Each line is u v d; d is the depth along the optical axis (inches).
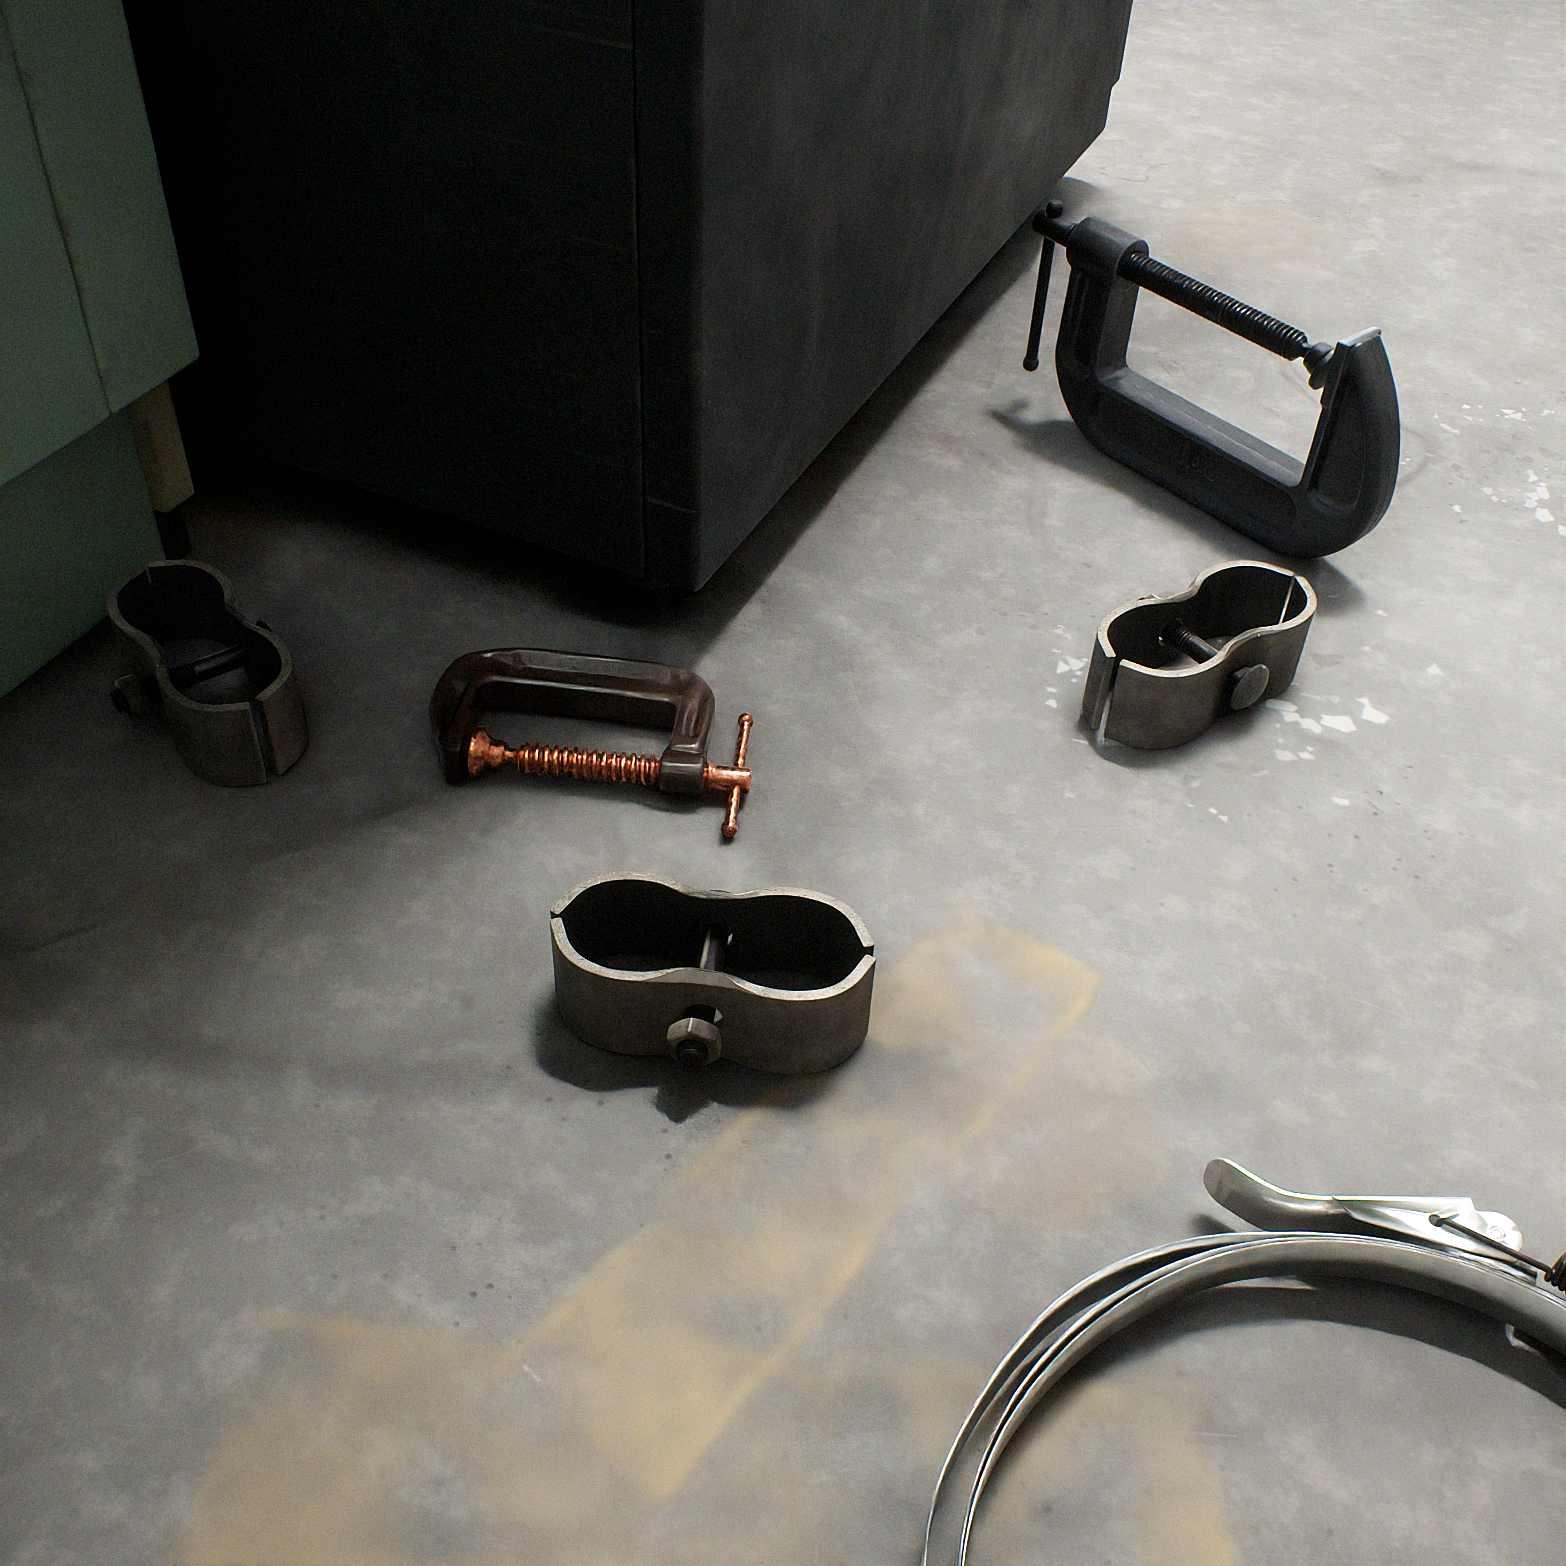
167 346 25.86
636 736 26.63
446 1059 21.87
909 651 28.46
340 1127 21.04
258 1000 22.47
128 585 26.61
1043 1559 17.44
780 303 25.94
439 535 30.45
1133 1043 22.46
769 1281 19.68
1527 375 36.22
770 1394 18.66
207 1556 17.12
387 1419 18.30
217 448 32.30
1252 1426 18.59
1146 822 25.60
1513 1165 21.24
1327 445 29.09
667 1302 19.44
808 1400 18.63
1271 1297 19.76
